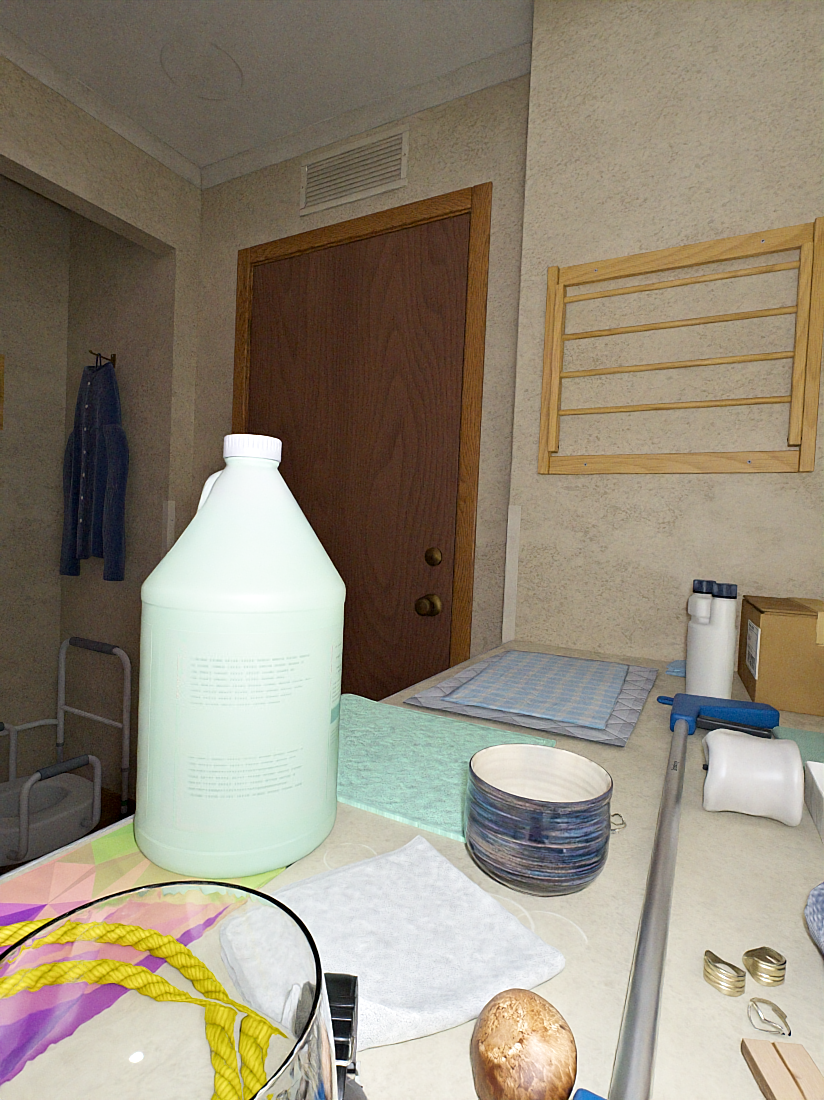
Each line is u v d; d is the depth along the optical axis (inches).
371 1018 10.13
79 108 66.45
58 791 81.83
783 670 33.05
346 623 70.27
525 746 17.75
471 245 61.28
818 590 40.69
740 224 42.85
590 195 48.16
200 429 82.58
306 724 15.87
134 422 83.73
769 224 41.96
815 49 40.51
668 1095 9.84
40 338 88.24
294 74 62.39
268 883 15.20
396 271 66.46
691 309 44.51
